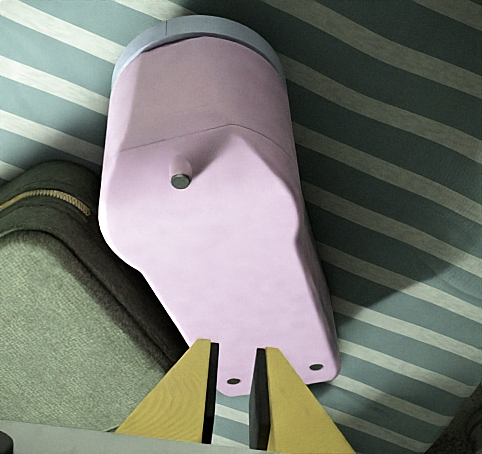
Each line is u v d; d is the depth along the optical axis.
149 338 0.271
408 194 0.287
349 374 0.343
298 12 0.249
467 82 0.260
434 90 0.263
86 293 0.254
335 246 0.302
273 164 0.201
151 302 0.280
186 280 0.235
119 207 0.209
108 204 0.209
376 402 0.352
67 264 0.248
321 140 0.276
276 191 0.205
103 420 0.290
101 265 0.260
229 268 0.231
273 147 0.205
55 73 0.266
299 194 0.209
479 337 0.326
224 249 0.224
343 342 0.332
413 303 0.317
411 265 0.306
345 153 0.278
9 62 0.264
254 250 0.225
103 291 0.258
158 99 0.213
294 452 0.119
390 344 0.331
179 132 0.204
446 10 0.247
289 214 0.212
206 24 0.230
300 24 0.251
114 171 0.207
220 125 0.202
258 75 0.223
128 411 0.286
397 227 0.296
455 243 0.299
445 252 0.302
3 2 0.252
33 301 0.256
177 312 0.249
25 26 0.256
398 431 0.363
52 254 0.246
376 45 0.254
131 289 0.271
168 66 0.221
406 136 0.273
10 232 0.248
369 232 0.298
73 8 0.252
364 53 0.256
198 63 0.218
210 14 0.251
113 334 0.264
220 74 0.214
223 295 0.242
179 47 0.225
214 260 0.228
